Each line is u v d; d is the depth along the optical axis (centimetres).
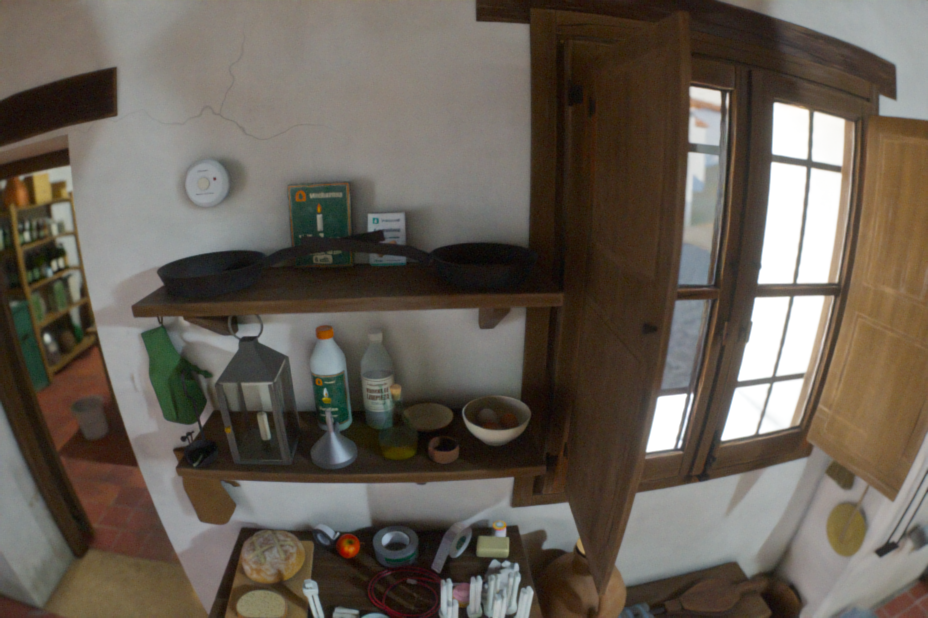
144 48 86.3
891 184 88.8
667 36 54.7
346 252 101.3
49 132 89.7
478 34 90.8
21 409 166.9
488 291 83.9
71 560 186.6
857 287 105.1
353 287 87.4
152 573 192.5
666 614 131.2
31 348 351.3
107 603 167.4
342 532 130.7
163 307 79.7
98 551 198.5
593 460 93.5
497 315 92.3
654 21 89.8
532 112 95.9
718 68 90.6
